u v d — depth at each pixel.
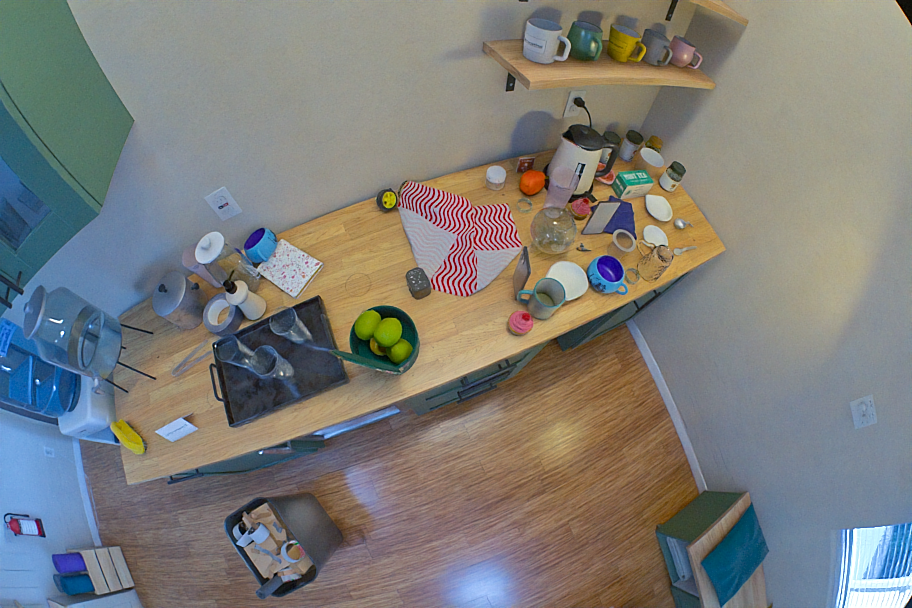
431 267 0.934
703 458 1.396
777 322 0.837
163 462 0.712
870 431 0.397
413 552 1.392
